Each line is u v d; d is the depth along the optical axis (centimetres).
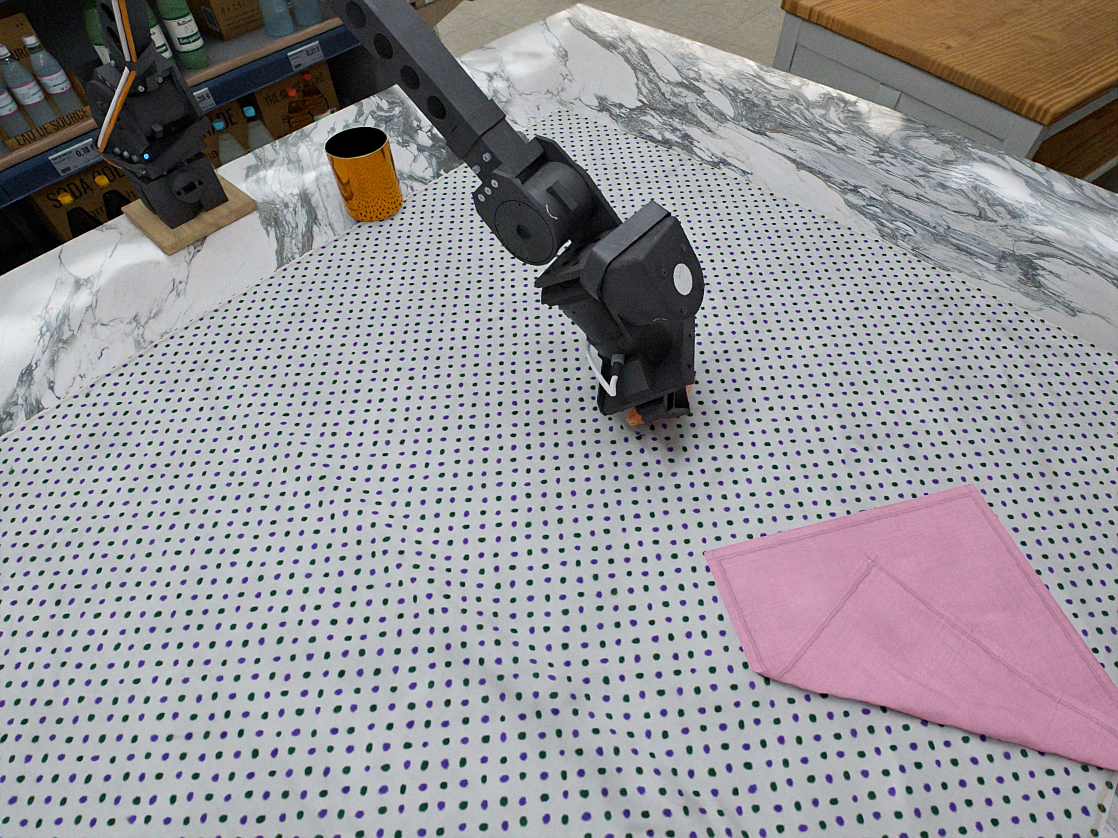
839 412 61.3
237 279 74.4
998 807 40.6
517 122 96.4
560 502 55.5
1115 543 52.3
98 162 181.4
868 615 48.7
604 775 41.3
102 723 44.3
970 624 48.2
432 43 43.2
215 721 44.5
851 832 40.0
